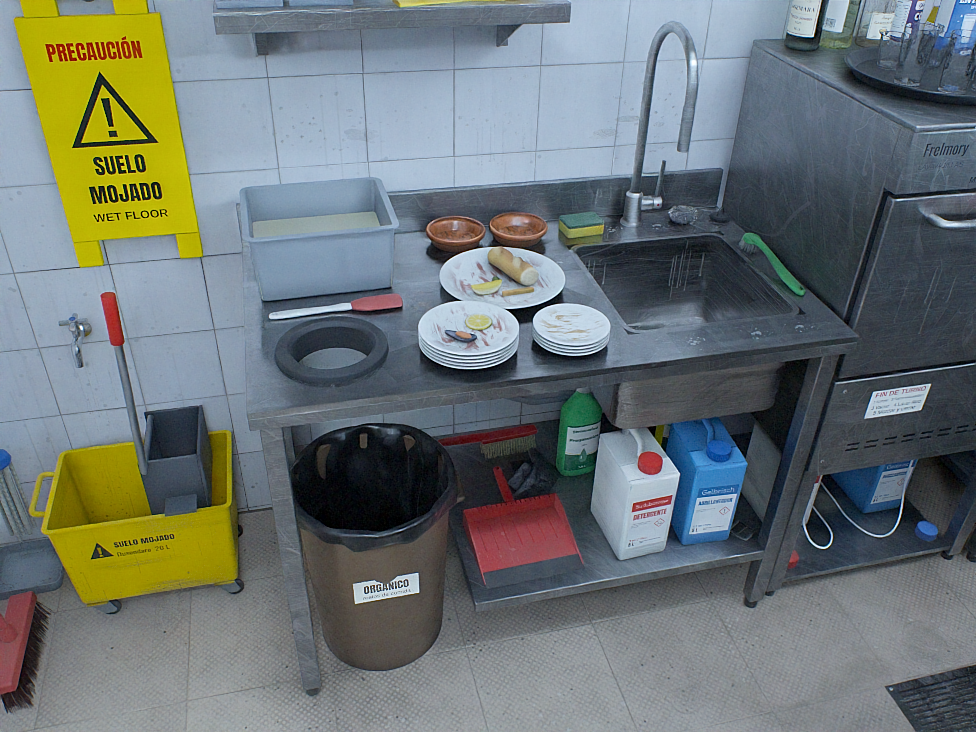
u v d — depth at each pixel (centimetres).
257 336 165.8
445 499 181.3
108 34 162.7
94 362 206.9
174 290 201.6
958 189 161.9
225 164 188.0
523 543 208.2
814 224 184.1
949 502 256.9
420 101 190.8
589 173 211.4
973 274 175.4
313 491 194.1
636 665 206.8
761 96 198.0
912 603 224.7
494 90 193.6
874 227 166.3
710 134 213.7
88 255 184.6
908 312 176.9
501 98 195.1
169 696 196.1
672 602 222.9
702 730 193.1
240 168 189.3
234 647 207.6
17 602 203.1
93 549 197.4
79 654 204.5
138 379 212.6
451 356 154.9
